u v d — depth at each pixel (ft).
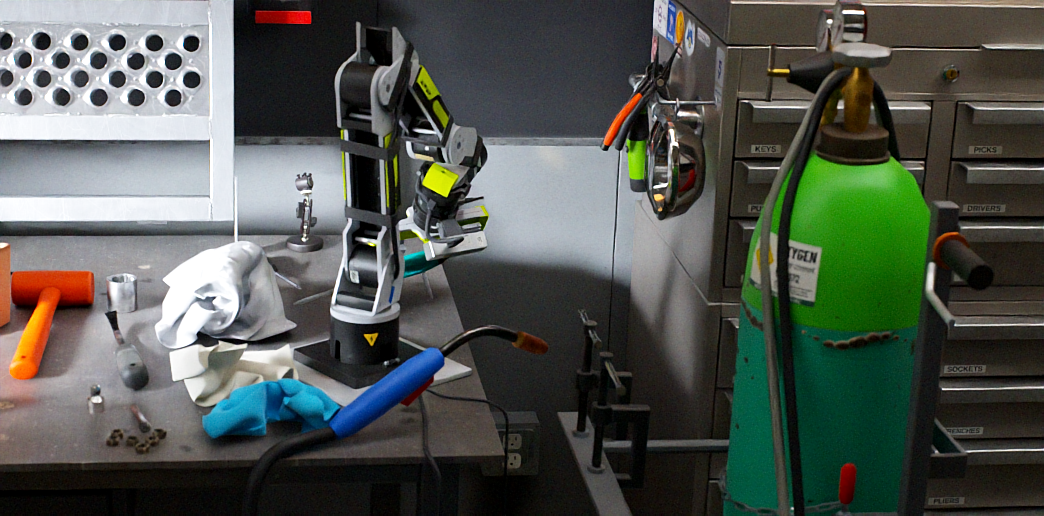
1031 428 10.216
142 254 10.420
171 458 7.964
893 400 7.682
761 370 7.767
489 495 12.148
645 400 11.204
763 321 7.655
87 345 9.124
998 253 9.880
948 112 9.608
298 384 8.214
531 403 11.994
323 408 8.101
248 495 7.928
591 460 8.370
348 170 8.706
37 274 9.546
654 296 10.957
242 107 11.183
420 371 8.216
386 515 11.085
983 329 9.876
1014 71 9.588
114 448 8.035
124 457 7.955
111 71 10.213
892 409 7.694
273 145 11.276
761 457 7.846
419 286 10.108
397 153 8.649
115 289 9.522
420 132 9.211
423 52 11.225
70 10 10.163
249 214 11.384
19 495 8.074
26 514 8.097
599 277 11.798
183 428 8.257
